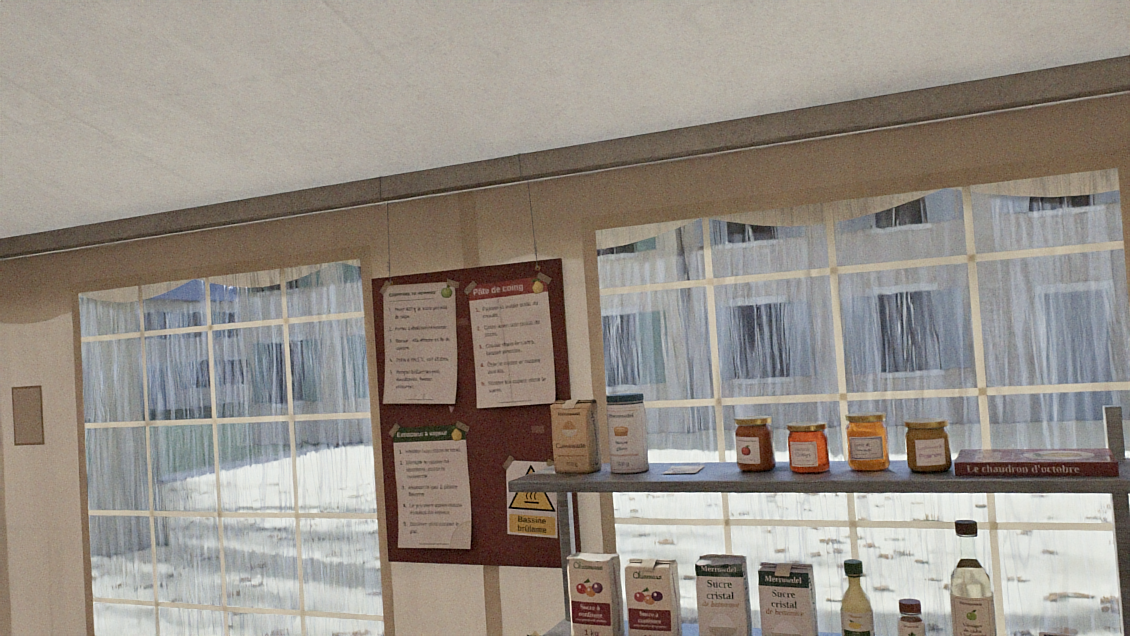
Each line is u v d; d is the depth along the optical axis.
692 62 1.723
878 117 1.781
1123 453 1.518
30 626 2.840
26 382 2.846
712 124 1.912
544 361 2.107
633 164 2.030
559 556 2.094
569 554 1.918
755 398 1.935
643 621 1.731
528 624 2.152
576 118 1.940
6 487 2.879
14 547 2.865
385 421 2.284
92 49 1.773
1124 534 1.517
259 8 1.625
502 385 2.146
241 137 2.108
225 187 2.380
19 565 2.857
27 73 1.876
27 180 2.405
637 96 1.844
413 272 2.281
